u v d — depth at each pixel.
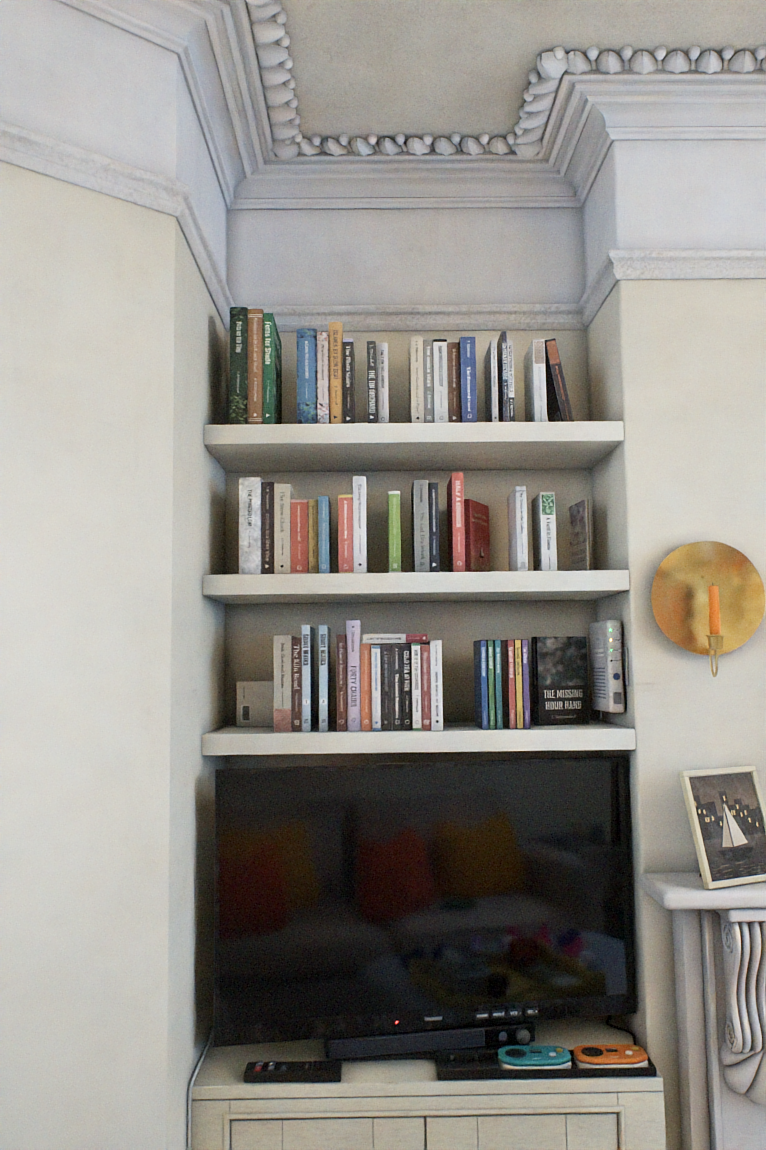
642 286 2.001
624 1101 1.729
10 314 1.492
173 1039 1.607
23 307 1.506
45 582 1.492
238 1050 1.882
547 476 2.265
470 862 1.876
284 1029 1.784
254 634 2.219
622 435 1.971
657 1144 1.723
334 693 2.208
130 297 1.627
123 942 1.525
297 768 1.836
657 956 1.867
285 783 1.828
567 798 1.923
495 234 2.323
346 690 1.976
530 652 2.223
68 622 1.511
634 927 1.935
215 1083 1.735
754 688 1.921
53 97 1.568
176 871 1.647
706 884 1.725
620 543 2.011
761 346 1.992
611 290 2.060
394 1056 1.825
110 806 1.530
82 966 1.479
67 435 1.535
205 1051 1.865
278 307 2.270
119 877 1.529
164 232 1.680
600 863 1.921
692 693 1.918
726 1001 1.775
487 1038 1.849
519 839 1.897
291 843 1.819
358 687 1.954
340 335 2.026
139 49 1.679
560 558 2.246
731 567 1.923
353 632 1.963
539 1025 1.992
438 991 1.840
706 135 2.026
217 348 2.154
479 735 1.907
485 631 2.227
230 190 2.247
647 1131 1.725
